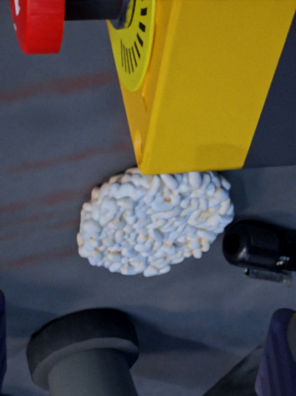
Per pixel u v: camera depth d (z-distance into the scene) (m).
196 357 0.511
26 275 0.389
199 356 0.511
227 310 0.473
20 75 0.289
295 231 0.424
